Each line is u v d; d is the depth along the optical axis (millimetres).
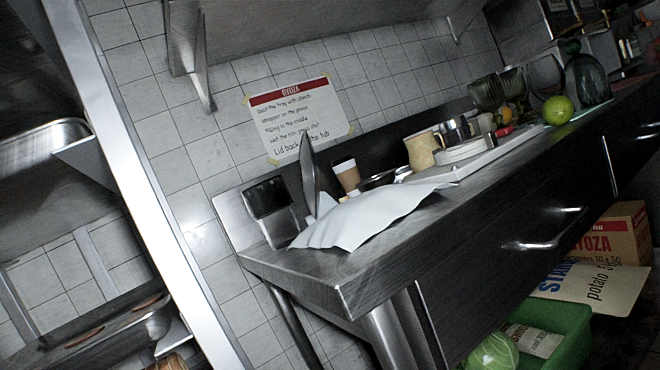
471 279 355
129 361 709
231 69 822
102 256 693
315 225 480
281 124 876
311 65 916
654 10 1209
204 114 794
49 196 323
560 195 439
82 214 487
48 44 336
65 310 655
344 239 370
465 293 350
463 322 349
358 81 979
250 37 738
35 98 423
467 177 462
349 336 949
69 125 254
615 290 748
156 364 540
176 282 256
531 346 762
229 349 272
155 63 743
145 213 247
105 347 260
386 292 293
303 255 440
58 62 376
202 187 791
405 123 1010
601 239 921
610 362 645
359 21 906
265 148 858
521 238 395
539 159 399
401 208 409
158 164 748
